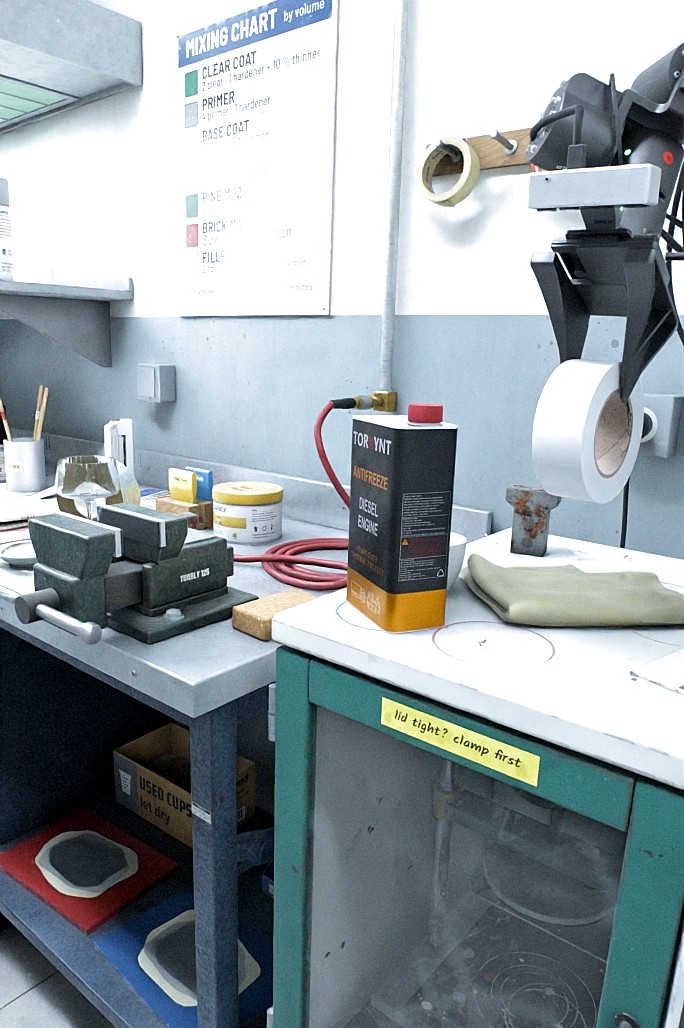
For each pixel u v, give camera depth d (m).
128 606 0.901
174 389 1.684
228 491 1.275
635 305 0.552
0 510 1.394
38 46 1.405
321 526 1.427
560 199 0.529
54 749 1.558
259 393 1.523
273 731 0.754
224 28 1.414
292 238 1.391
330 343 1.384
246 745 1.737
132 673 0.809
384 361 1.271
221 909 0.887
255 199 1.434
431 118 1.178
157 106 1.581
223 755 0.844
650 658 0.643
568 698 0.563
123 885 1.377
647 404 0.992
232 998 0.934
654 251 0.518
